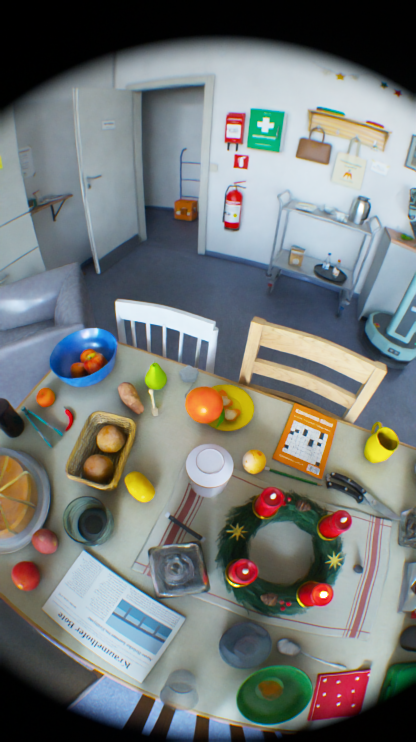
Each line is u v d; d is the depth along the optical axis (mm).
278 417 828
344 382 1934
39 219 1975
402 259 1827
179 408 829
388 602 485
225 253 2969
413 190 1394
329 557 518
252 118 1655
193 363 1958
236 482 694
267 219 2491
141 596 496
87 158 1785
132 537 588
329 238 2380
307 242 2509
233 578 438
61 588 477
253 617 484
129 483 631
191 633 456
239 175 2233
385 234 1995
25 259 1665
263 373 888
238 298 2503
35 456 689
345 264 2503
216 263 2936
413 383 1983
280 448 756
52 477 658
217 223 2721
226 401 846
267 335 789
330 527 509
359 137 1525
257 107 1640
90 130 1613
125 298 2432
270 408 847
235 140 1927
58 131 1566
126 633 436
